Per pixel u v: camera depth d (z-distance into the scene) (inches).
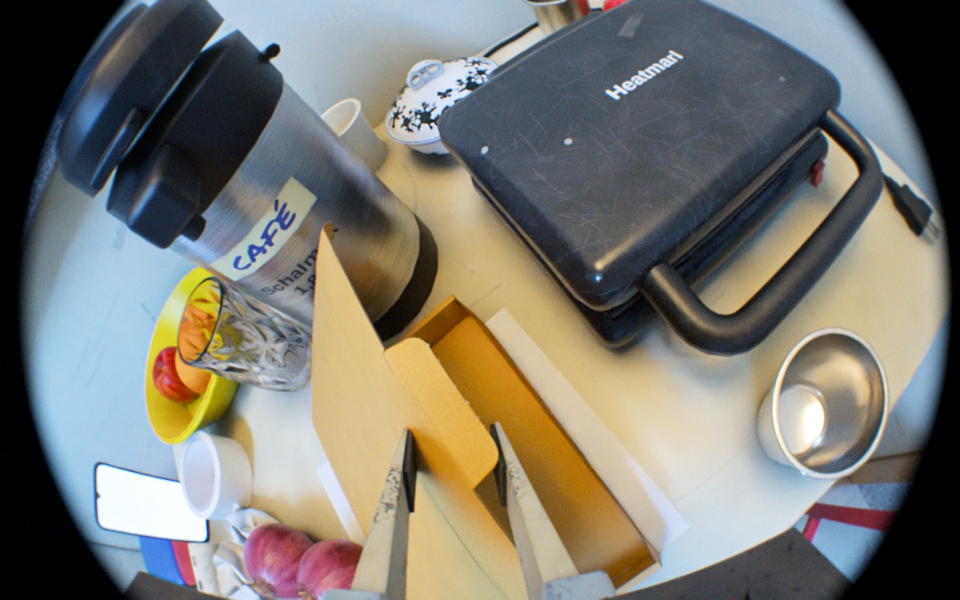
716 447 9.32
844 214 6.67
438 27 17.60
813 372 7.94
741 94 8.00
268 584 9.62
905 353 7.33
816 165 9.34
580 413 11.17
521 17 19.01
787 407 8.62
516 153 9.81
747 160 7.51
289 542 10.71
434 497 6.15
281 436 14.94
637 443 10.24
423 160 17.55
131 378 21.85
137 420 24.66
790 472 8.10
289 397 15.50
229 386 16.08
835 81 7.09
